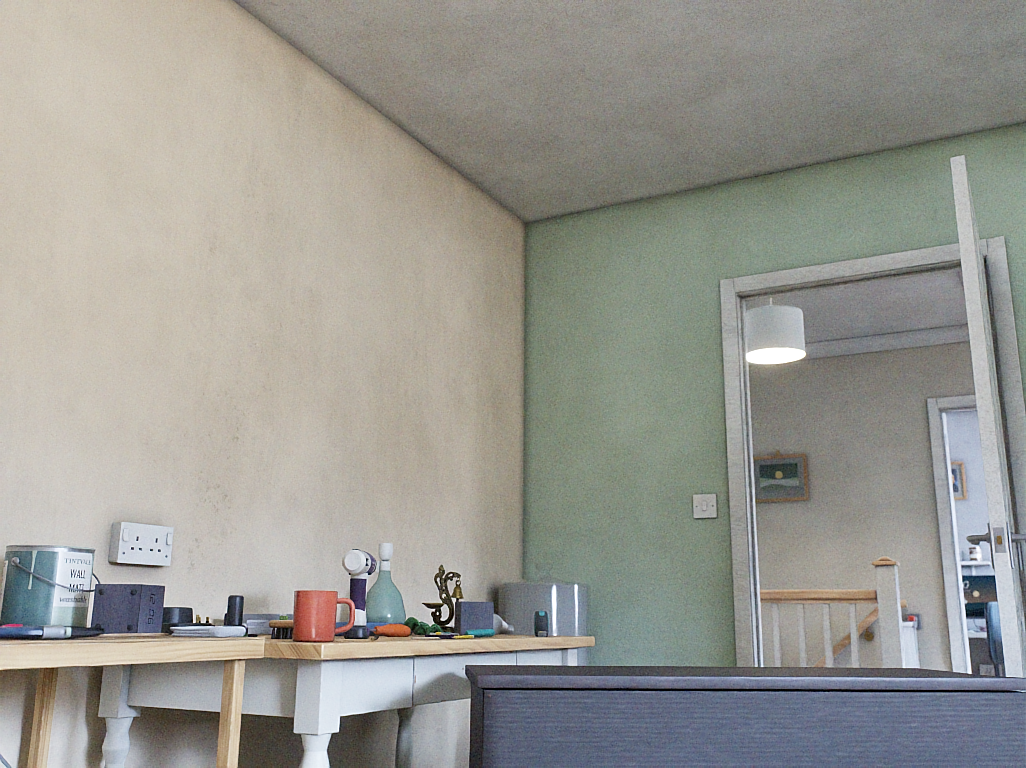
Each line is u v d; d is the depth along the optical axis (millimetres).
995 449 2347
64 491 2053
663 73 3016
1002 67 2963
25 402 1995
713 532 3489
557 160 3597
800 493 5811
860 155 3532
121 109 2297
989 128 3329
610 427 3772
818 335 5761
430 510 3284
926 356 5648
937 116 3254
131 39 2347
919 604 5381
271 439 2631
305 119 2910
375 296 3133
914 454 5563
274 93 2796
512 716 1664
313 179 2913
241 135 2654
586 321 3926
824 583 5644
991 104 3175
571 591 3414
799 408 5935
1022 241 3207
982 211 3288
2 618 1747
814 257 3532
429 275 3439
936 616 5327
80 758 2019
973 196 3313
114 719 1982
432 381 3382
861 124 3312
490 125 3347
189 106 2493
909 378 5667
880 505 5590
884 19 2734
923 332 5642
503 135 3415
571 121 3314
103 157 2235
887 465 5620
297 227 2823
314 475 2773
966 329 5548
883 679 1736
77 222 2154
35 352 2027
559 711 1673
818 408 5880
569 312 3973
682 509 3562
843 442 5766
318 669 1759
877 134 3379
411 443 3226
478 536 3547
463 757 3302
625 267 3894
